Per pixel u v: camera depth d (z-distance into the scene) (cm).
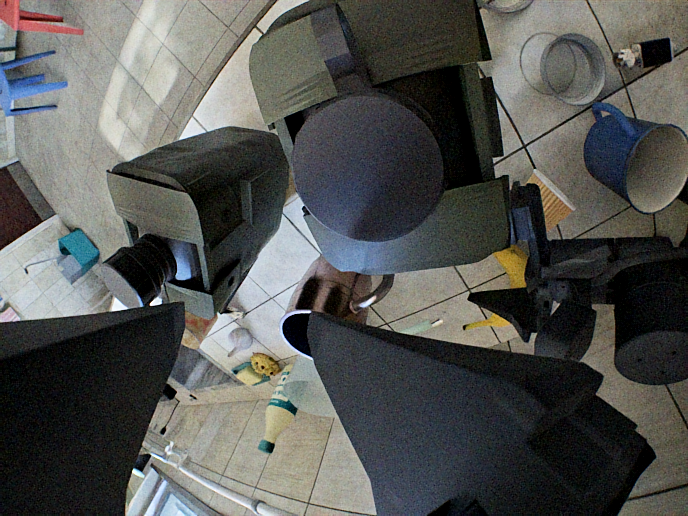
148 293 17.0
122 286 16.1
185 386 102.3
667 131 11.9
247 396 83.1
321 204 8.6
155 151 19.1
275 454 56.6
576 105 17.7
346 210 8.5
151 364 5.3
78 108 125.0
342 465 43.0
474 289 35.6
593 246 15.6
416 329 41.4
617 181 16.2
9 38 88.2
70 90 117.2
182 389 107.1
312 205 8.7
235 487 53.9
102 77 108.7
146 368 5.1
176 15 84.2
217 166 19.6
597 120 17.2
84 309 206.6
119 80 108.8
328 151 7.5
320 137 7.3
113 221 182.4
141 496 82.1
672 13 8.8
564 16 14.2
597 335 27.9
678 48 10.2
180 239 18.3
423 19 7.9
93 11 82.5
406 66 9.0
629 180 18.9
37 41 94.8
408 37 8.5
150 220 18.1
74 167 159.6
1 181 160.0
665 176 14.3
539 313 23.0
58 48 98.0
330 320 7.7
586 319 12.6
